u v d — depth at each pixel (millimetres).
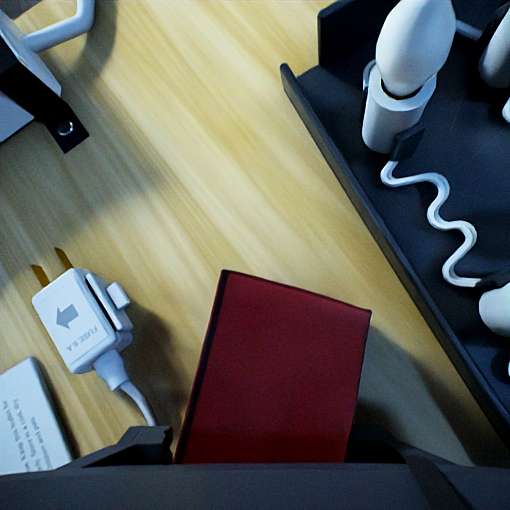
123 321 184
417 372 172
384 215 182
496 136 181
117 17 232
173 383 187
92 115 222
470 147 182
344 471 98
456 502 81
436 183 174
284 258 190
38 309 184
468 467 103
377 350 176
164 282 197
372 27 190
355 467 100
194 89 216
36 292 207
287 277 188
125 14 232
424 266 175
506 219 174
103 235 207
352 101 195
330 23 174
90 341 177
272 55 212
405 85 134
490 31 174
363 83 190
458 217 177
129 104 220
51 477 98
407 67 125
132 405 188
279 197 197
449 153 183
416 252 177
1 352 203
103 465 124
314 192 194
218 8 223
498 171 178
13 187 221
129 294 199
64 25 222
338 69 199
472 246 174
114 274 202
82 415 191
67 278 185
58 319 181
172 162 210
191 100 215
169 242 201
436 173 182
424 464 99
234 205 200
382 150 180
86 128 221
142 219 206
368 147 189
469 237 167
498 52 167
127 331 192
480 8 194
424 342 174
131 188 210
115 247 205
